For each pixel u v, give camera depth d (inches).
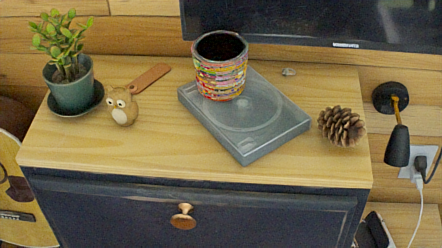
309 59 36.28
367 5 29.37
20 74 40.28
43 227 46.26
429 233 44.49
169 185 30.51
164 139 31.27
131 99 34.04
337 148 30.30
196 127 31.95
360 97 33.55
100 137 31.54
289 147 30.50
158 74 35.66
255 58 36.76
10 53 38.82
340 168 29.16
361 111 32.57
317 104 33.17
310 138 30.98
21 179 41.47
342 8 29.76
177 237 33.33
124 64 36.86
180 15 31.51
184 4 30.80
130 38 36.57
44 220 45.39
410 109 38.62
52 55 30.12
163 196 30.24
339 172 28.95
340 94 33.82
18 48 38.25
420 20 29.60
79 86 31.19
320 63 36.53
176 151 30.53
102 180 30.94
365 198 29.54
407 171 43.69
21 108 40.09
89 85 32.02
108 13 35.14
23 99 42.42
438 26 29.71
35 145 31.16
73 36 28.64
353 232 32.30
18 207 44.53
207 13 31.12
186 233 32.82
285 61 36.77
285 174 29.00
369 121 40.05
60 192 31.10
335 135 29.22
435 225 45.08
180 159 30.06
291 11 30.36
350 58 35.78
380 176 44.83
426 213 46.16
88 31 36.45
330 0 29.46
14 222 46.43
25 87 41.34
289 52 36.03
